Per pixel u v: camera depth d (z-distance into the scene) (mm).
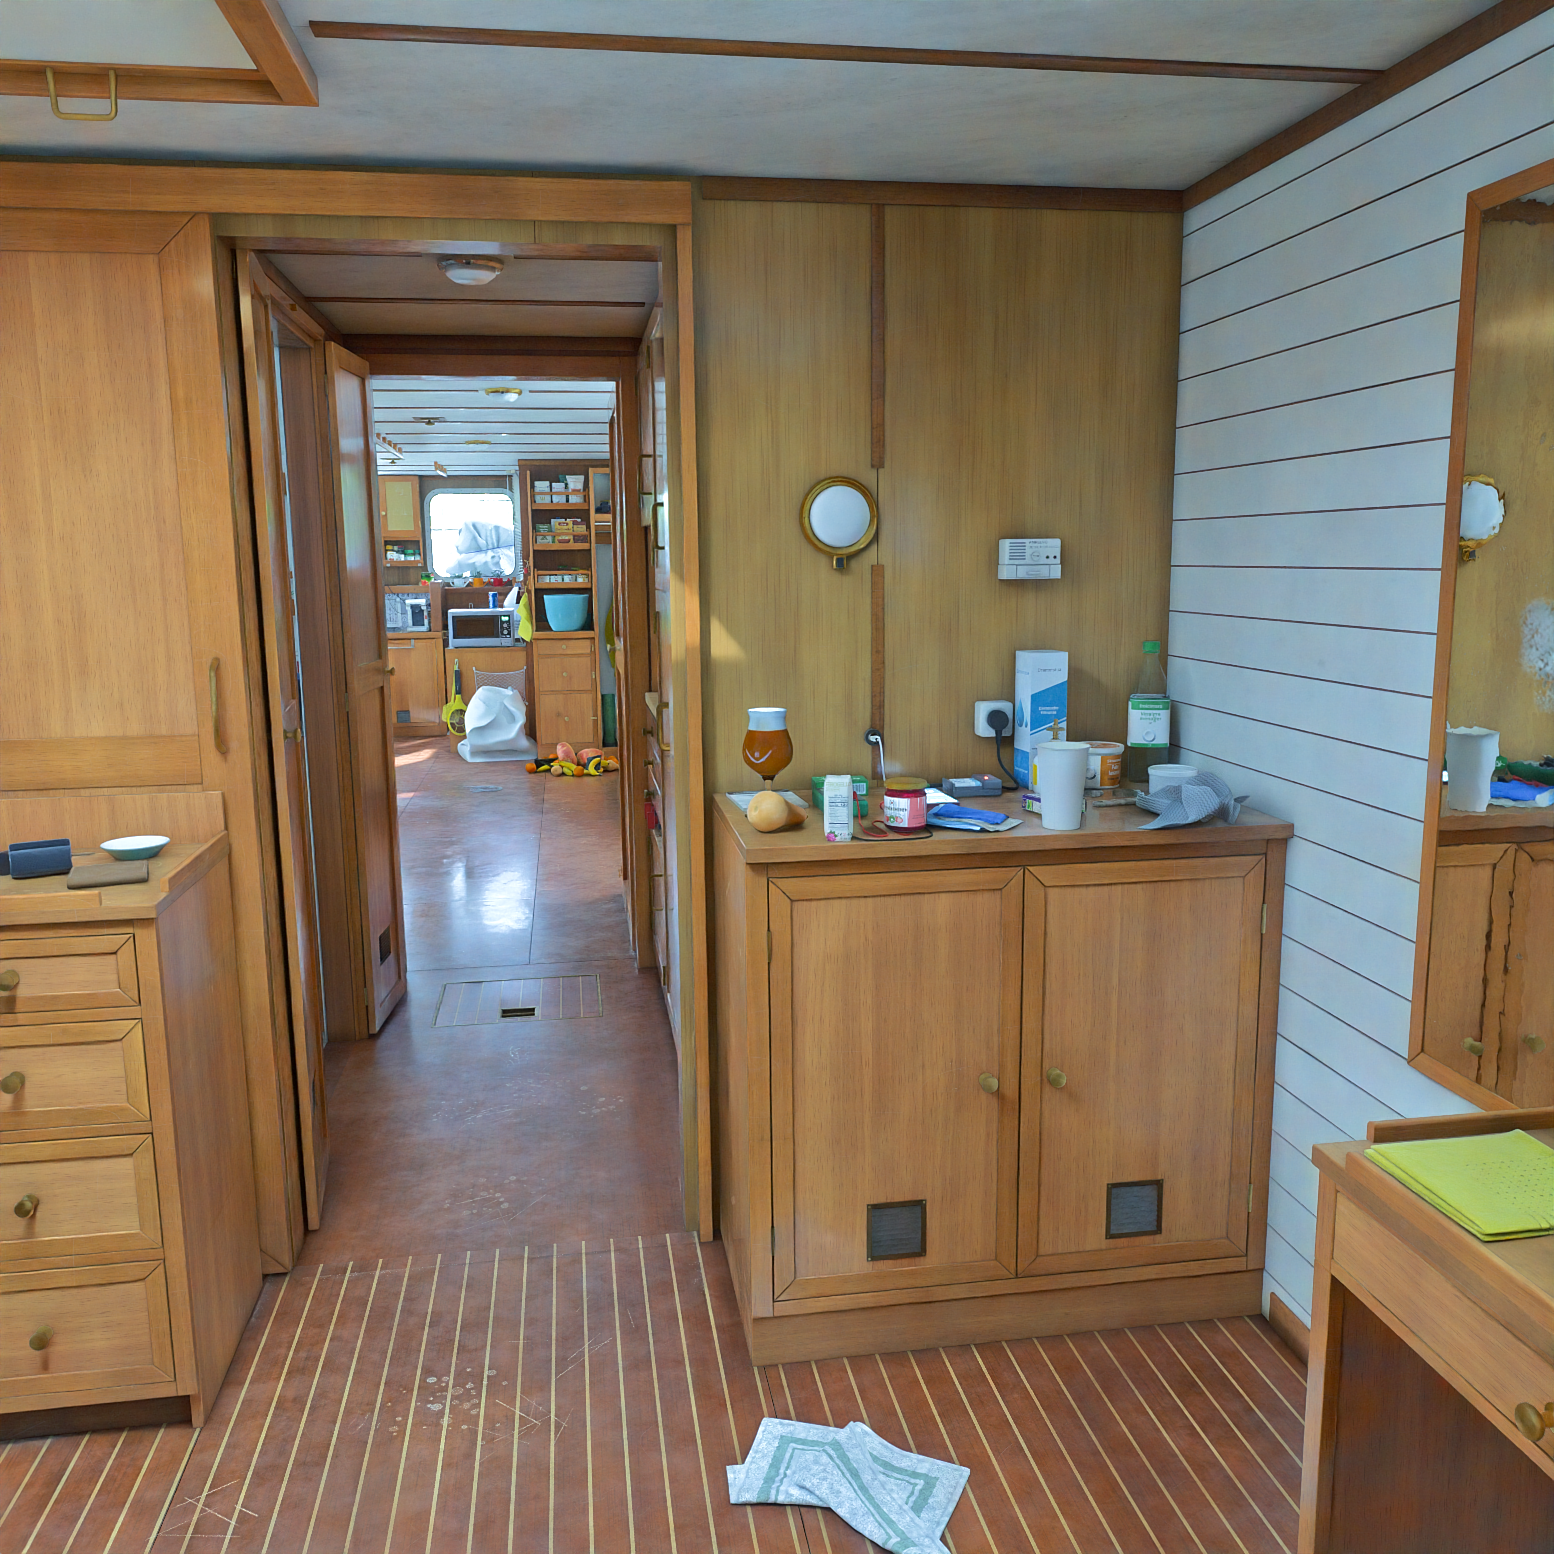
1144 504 2613
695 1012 2590
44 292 2223
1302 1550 1412
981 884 2176
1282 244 2194
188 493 2303
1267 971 2281
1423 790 1883
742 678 2545
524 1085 3472
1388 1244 1240
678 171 2360
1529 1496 1438
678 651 2518
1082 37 1767
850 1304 2261
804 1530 1888
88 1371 2056
